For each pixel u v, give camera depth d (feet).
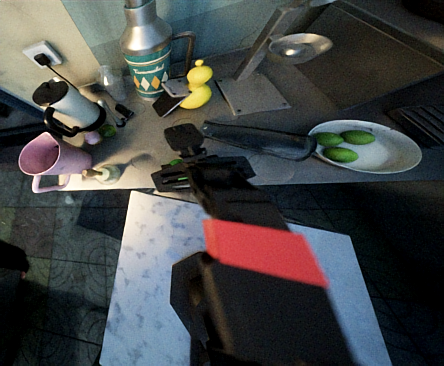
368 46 1.000
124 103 1.946
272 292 0.311
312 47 0.970
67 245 3.474
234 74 1.575
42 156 1.469
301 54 0.953
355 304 0.942
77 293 3.015
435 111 1.055
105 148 1.722
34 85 2.179
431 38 0.800
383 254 2.177
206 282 0.372
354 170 1.049
